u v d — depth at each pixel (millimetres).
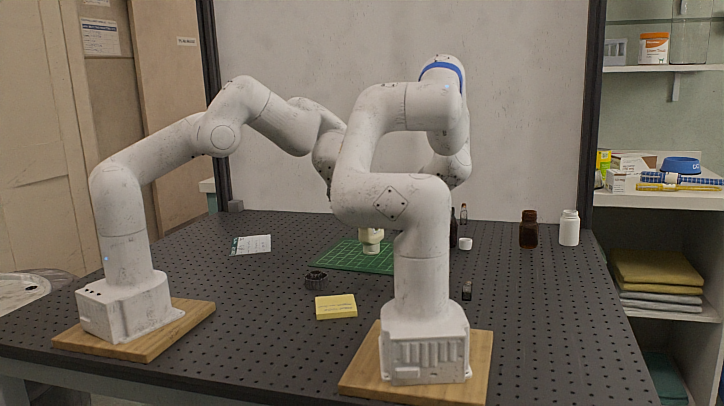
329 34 1530
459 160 1020
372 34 1491
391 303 797
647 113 1930
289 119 969
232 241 1417
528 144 1448
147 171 979
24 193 2442
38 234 2525
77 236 2751
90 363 839
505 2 1368
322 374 778
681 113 1897
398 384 712
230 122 917
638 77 1907
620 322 897
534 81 1401
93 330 878
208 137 901
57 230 2629
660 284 1633
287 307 1008
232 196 1754
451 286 1078
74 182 2700
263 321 954
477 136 1479
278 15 1553
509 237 1373
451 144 959
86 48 2939
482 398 678
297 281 1133
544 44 1370
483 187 1513
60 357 857
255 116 940
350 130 786
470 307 979
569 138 1412
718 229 1635
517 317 933
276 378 772
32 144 2469
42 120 2514
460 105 816
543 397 702
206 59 1616
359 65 1523
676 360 1994
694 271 1660
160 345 848
